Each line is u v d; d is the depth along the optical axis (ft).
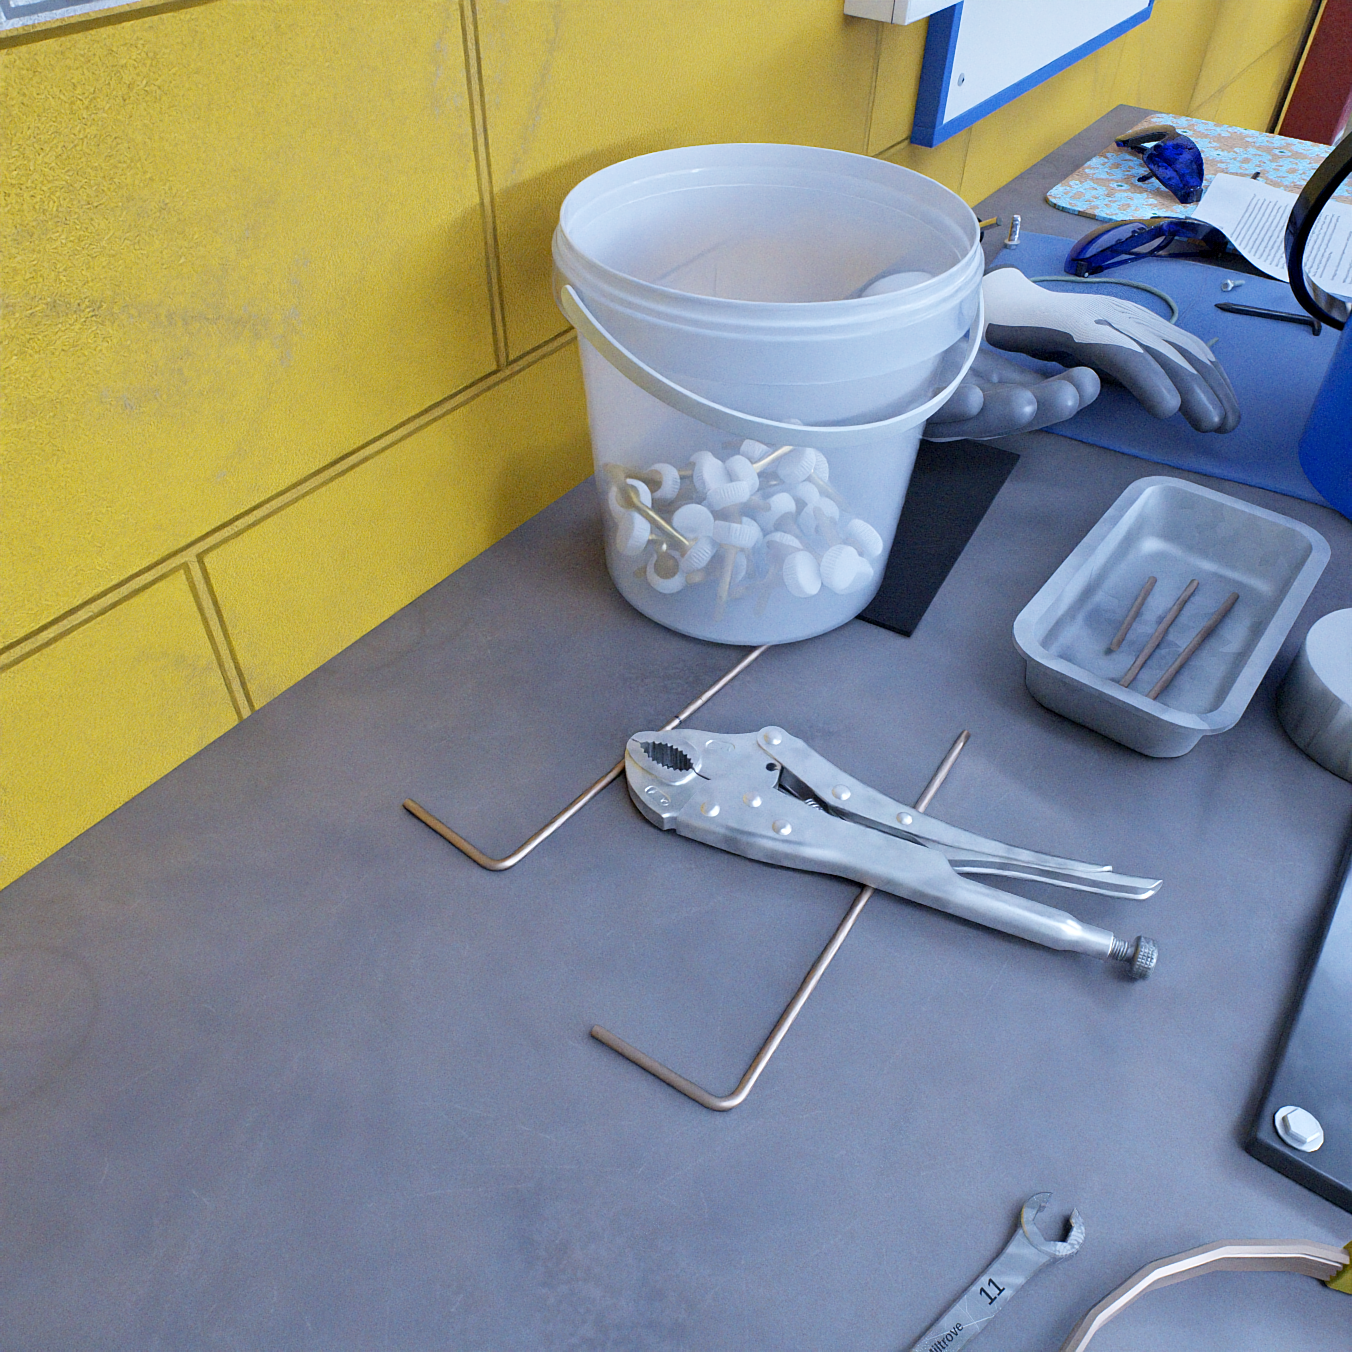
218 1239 1.209
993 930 1.517
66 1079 1.338
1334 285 3.042
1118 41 3.921
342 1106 1.320
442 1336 1.145
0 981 1.432
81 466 1.373
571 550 2.122
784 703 1.830
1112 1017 1.424
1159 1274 1.137
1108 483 2.325
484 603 2.003
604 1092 1.339
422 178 1.624
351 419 1.705
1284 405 2.569
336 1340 1.140
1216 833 1.647
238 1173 1.261
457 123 1.635
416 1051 1.373
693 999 1.432
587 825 1.636
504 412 1.999
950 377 2.431
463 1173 1.266
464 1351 1.135
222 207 1.384
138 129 1.260
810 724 1.796
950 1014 1.423
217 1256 1.197
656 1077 1.354
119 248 1.299
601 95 1.862
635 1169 1.272
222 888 1.543
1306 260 3.146
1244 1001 1.444
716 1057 1.374
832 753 1.751
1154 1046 1.396
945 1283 1.191
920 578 2.058
